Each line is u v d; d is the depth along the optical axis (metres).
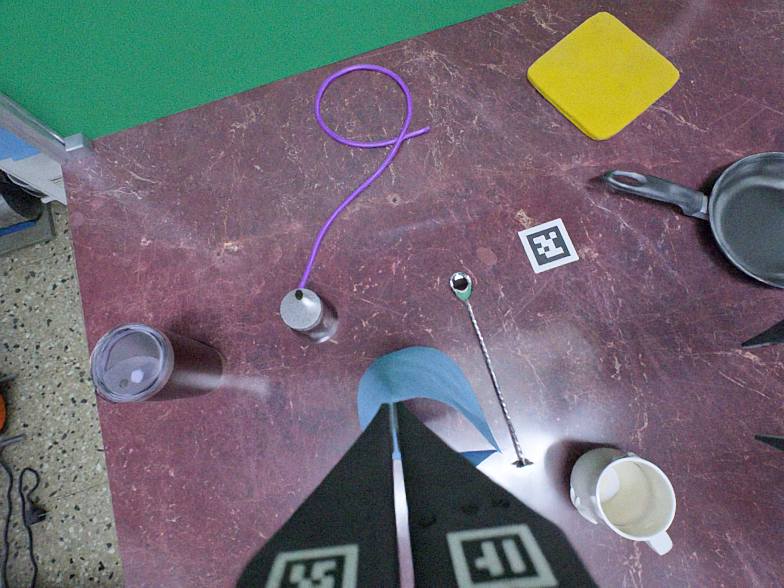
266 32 0.664
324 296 0.664
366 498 0.120
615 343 0.623
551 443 0.597
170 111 0.748
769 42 0.721
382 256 0.674
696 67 0.718
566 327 0.632
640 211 0.666
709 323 0.622
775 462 0.576
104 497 1.346
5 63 0.583
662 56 0.713
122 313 0.677
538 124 0.710
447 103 0.729
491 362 0.627
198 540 0.595
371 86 0.745
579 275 0.649
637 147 0.691
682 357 0.613
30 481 1.370
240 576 0.097
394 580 0.092
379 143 0.710
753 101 0.698
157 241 0.702
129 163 0.738
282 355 0.647
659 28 0.739
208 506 0.605
